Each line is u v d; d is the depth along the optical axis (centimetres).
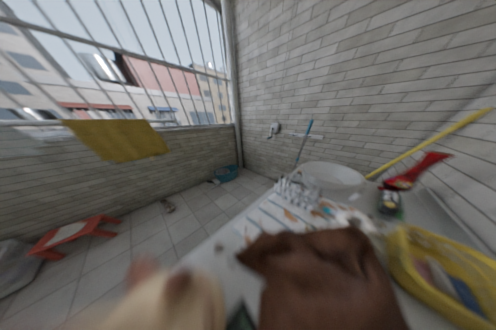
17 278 62.5
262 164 172.2
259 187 155.4
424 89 53.8
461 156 37.9
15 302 59.1
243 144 179.0
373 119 70.0
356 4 54.3
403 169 62.1
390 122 66.1
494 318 15.9
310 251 23.0
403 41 51.3
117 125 54.0
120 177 96.9
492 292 17.3
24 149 51.2
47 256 71.6
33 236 78.2
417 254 24.2
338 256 21.3
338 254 21.0
